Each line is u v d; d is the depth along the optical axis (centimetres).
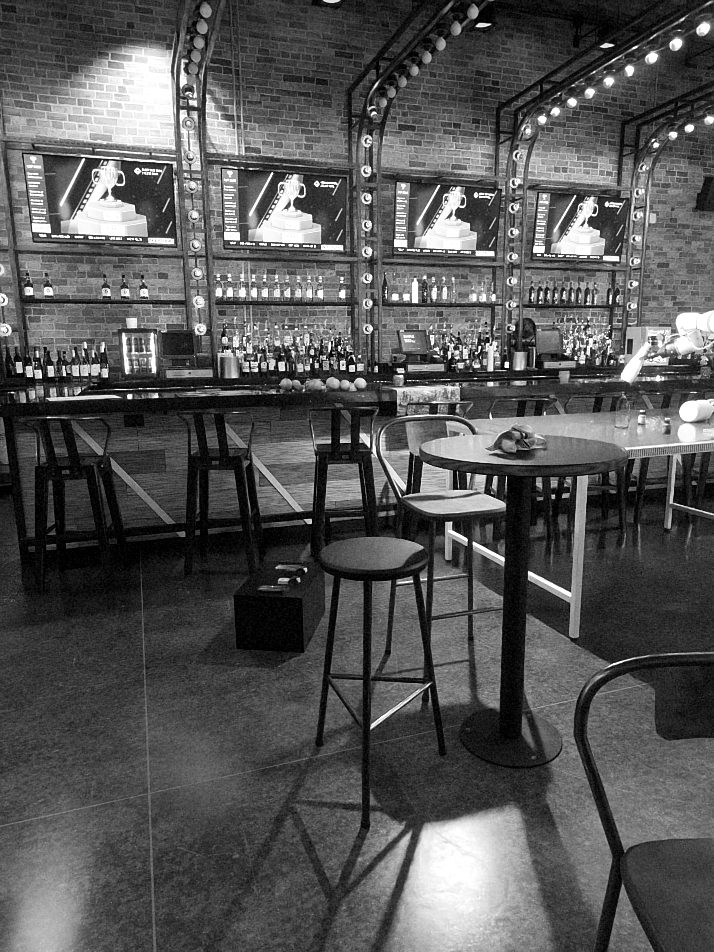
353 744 231.1
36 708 256.7
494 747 226.7
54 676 281.7
